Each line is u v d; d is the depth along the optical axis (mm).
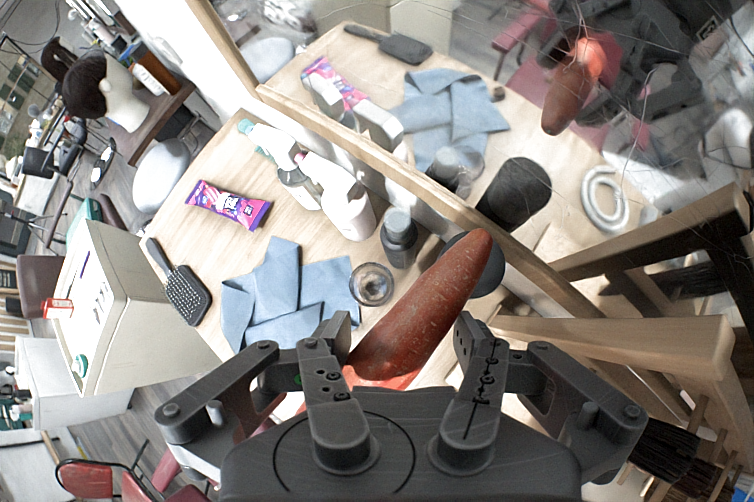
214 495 1067
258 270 417
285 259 421
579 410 61
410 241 292
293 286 418
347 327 140
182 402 59
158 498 1054
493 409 53
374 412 66
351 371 124
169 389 1224
